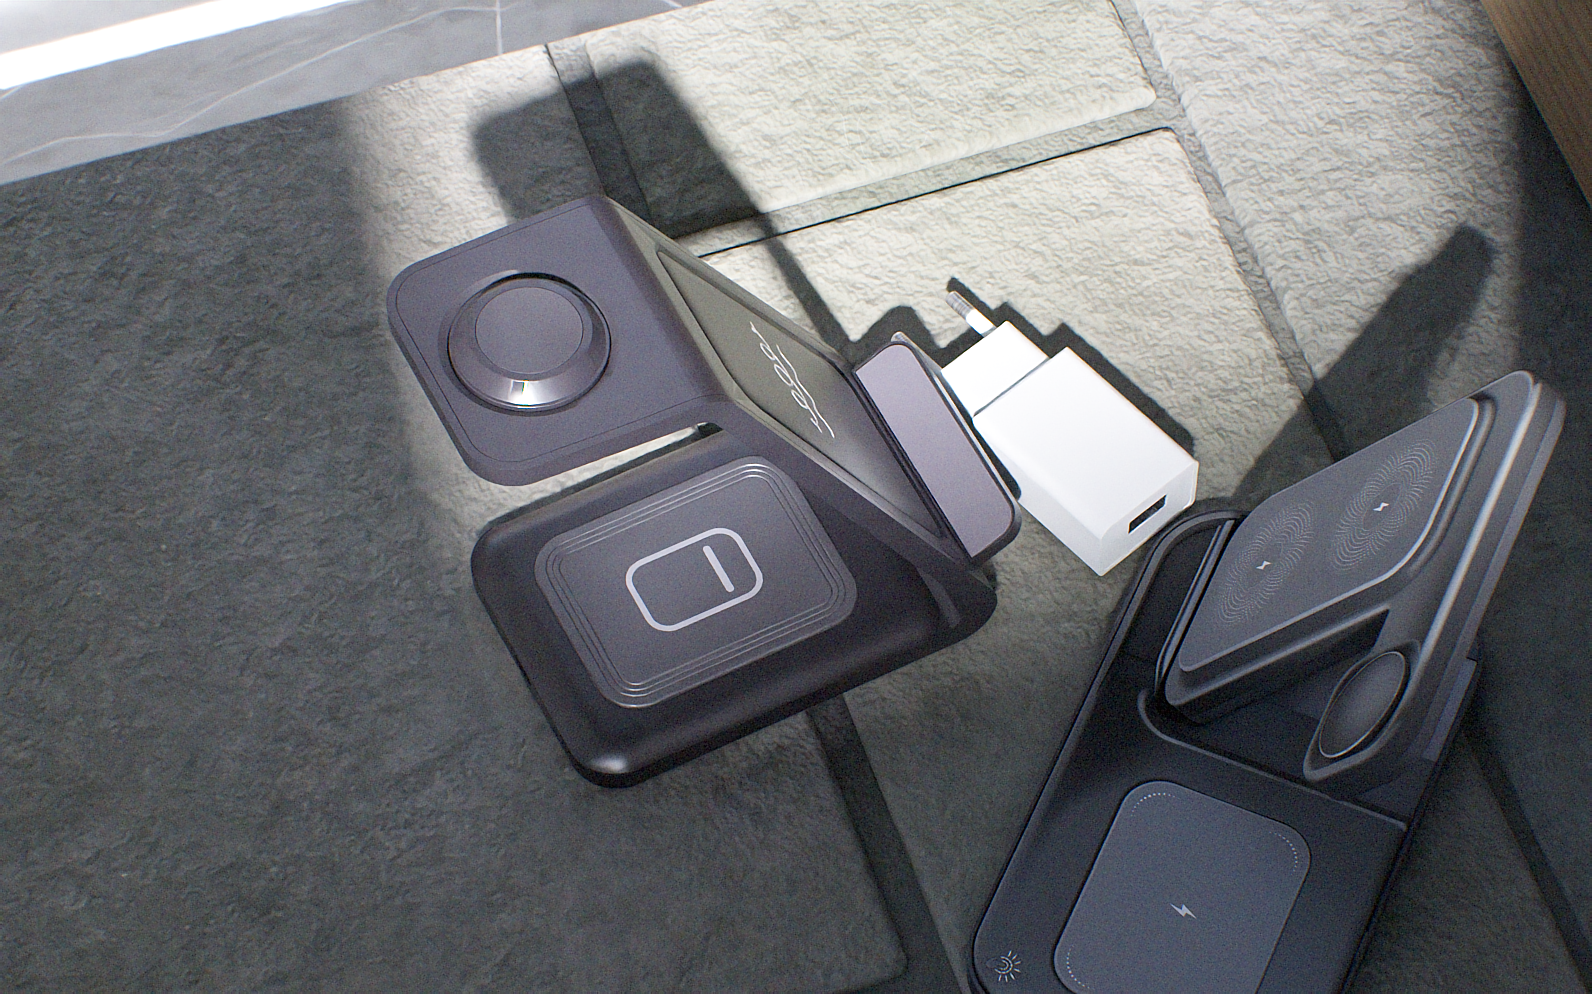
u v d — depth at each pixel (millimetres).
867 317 1238
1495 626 1185
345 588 1194
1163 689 1171
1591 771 1162
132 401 1225
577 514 1192
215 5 370
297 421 1222
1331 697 1071
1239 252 1252
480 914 1143
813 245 1250
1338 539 1115
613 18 384
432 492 1209
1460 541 1064
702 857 1151
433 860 1151
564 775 1164
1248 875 1133
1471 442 1087
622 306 1072
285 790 1162
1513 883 1145
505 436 1051
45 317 1240
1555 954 1134
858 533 1188
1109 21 1290
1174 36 1288
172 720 1173
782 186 1261
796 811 1158
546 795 1161
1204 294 1241
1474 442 1087
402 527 1204
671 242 1121
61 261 1250
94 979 1135
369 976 1134
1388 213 1255
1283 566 1134
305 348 1234
